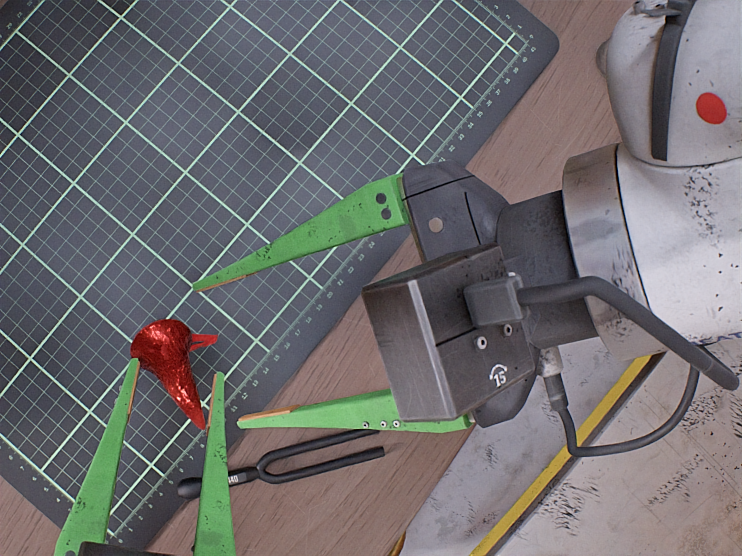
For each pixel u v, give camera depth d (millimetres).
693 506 493
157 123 505
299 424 376
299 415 375
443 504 1065
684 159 223
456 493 1066
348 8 508
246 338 501
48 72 506
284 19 508
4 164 504
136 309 501
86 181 504
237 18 508
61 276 502
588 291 197
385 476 501
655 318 198
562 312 278
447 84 507
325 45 507
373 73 507
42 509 497
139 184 504
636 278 249
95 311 501
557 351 306
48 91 506
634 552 492
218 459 386
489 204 301
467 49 508
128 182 504
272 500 500
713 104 203
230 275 379
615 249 251
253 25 508
